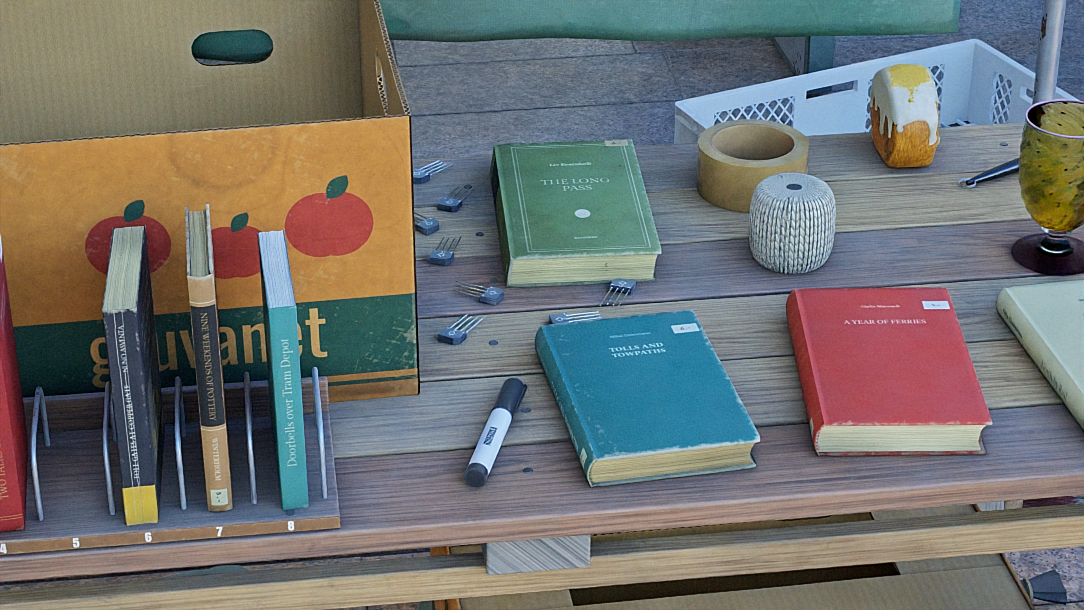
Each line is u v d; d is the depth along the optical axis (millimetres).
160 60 2095
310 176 1751
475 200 2164
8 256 1741
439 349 1927
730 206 2142
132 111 2115
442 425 1825
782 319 1970
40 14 2055
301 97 2136
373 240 1787
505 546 1742
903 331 1892
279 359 1638
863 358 1855
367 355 1837
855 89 3909
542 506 1728
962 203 2157
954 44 3964
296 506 1703
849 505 1751
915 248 2080
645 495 1740
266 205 1757
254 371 1827
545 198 2100
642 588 2402
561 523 1722
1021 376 1888
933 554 1821
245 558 1699
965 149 2258
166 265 1767
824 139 2278
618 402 1805
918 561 2137
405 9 2141
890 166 2215
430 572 1763
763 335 1946
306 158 1743
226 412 1805
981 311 1981
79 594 1736
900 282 2026
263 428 1799
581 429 1774
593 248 2017
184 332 1799
